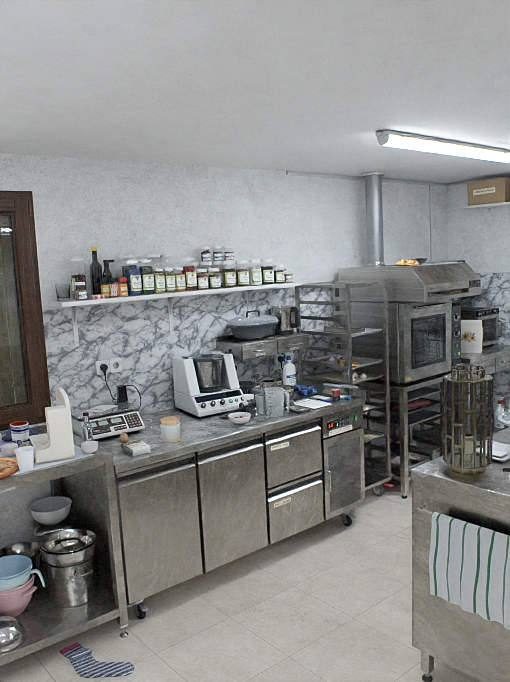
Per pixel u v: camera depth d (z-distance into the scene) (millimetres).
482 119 2778
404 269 4076
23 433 2811
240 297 4055
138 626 2911
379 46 1733
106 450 2753
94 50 1650
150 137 2864
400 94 2284
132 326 3564
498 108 2564
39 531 3060
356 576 3283
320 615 2936
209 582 3299
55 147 2964
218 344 3931
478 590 2092
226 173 3914
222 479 3149
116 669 2579
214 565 3155
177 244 3721
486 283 5272
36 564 3032
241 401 3632
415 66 1937
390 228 4991
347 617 2907
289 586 3219
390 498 4318
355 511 4131
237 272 3842
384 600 3034
